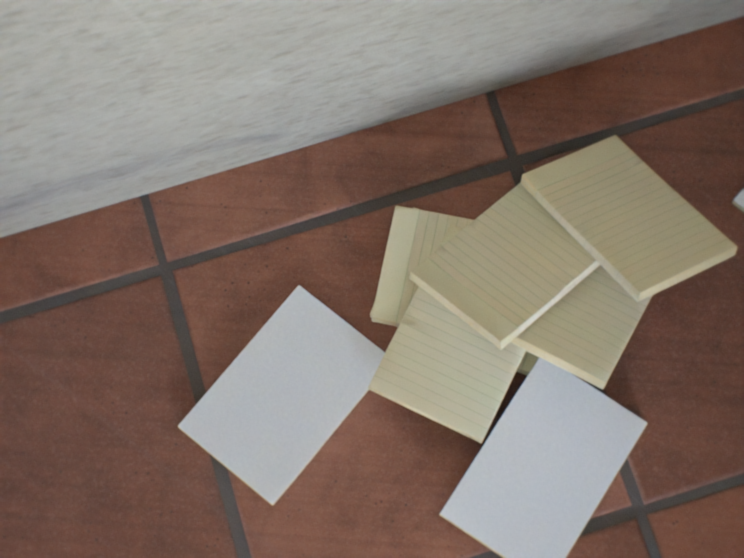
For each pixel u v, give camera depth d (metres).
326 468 1.154
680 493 1.142
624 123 1.229
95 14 0.923
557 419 1.141
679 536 1.131
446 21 1.085
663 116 1.230
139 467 1.159
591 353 1.110
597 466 1.135
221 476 1.156
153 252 1.209
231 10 0.971
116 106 1.053
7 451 1.166
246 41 1.019
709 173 1.213
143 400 1.174
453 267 1.142
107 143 1.106
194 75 1.044
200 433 1.154
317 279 1.198
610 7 1.151
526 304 1.116
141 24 0.952
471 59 1.164
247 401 1.161
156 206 1.219
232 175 1.225
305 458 1.147
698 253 1.123
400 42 1.095
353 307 1.191
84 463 1.161
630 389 1.164
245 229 1.211
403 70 1.145
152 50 0.990
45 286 1.203
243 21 0.990
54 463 1.162
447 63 1.157
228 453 1.149
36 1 0.887
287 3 0.985
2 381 1.182
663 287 1.108
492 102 1.238
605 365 1.106
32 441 1.167
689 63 1.241
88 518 1.149
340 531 1.140
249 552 1.139
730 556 1.126
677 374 1.166
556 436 1.138
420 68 1.151
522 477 1.130
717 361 1.168
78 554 1.141
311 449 1.148
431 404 1.133
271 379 1.165
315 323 1.177
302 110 1.158
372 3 1.022
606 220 1.146
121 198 1.215
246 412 1.158
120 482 1.156
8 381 1.182
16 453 1.165
